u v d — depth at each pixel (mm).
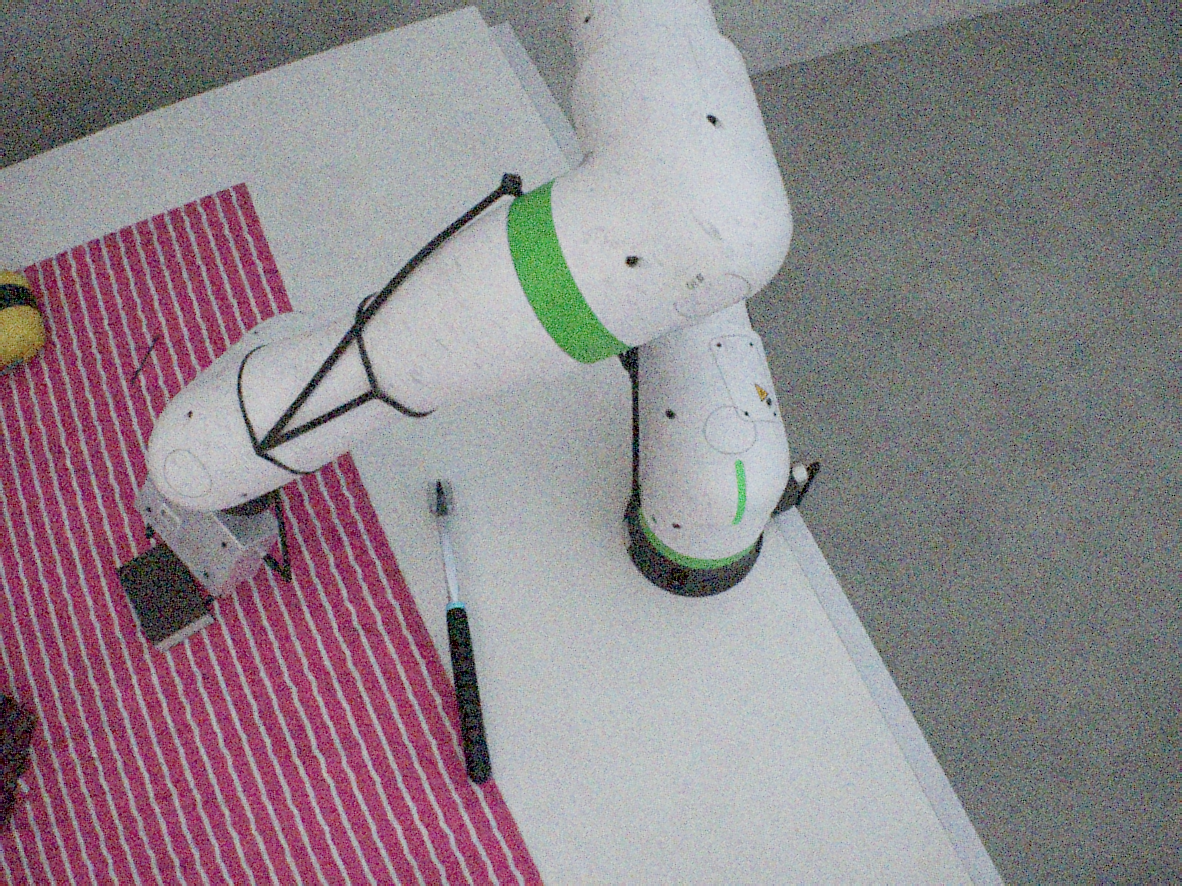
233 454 835
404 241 1414
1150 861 1798
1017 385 2200
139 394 1298
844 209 2360
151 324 1340
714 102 700
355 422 815
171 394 1300
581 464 1296
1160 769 1872
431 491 1158
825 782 1155
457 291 736
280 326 979
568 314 715
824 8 2397
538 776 1141
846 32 2508
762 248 685
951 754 1871
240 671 1165
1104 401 2199
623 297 703
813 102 2488
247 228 1409
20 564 1196
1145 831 1822
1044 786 1852
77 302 1347
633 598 1231
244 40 1799
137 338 1330
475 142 1490
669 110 694
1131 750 1886
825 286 2270
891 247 2325
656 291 698
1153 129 2549
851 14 2455
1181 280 2351
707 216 672
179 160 1452
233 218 1414
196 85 1834
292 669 1171
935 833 1135
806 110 2476
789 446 2108
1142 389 2218
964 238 2350
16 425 1269
